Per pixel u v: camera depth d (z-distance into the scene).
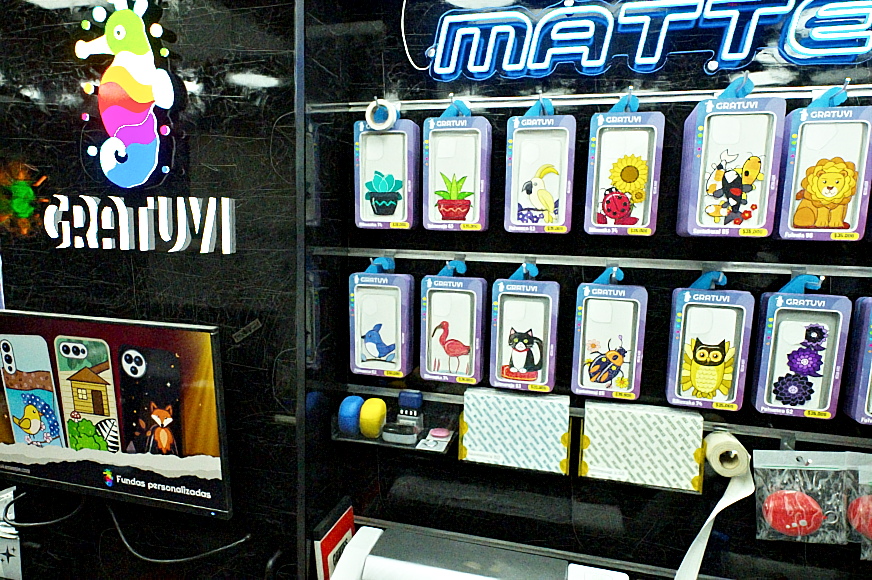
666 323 1.005
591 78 0.995
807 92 0.920
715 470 0.945
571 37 0.970
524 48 0.989
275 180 0.946
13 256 1.114
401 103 1.100
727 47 0.906
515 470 1.107
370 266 1.085
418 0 1.060
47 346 0.994
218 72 0.953
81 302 1.081
